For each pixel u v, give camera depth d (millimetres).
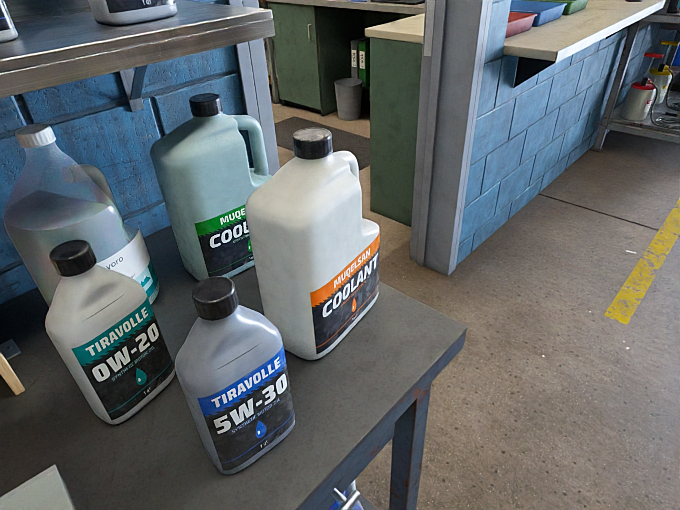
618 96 3325
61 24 608
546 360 1738
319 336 612
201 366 415
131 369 549
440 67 1692
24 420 580
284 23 3833
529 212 2608
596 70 2706
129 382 552
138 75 746
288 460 522
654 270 2145
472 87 1657
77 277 473
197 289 409
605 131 3159
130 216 888
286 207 513
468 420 1544
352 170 626
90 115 763
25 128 589
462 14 1556
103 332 500
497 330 1875
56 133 735
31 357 667
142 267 711
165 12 608
